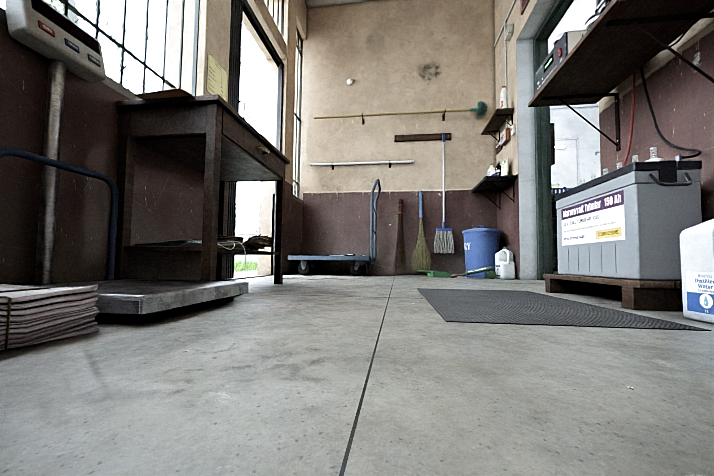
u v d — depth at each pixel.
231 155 1.410
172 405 0.289
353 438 0.239
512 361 0.431
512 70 2.822
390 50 3.514
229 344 0.500
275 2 3.083
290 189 3.144
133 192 1.284
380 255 3.402
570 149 6.017
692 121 1.087
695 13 0.989
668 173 0.973
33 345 0.480
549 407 0.294
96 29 1.181
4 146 0.864
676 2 0.951
